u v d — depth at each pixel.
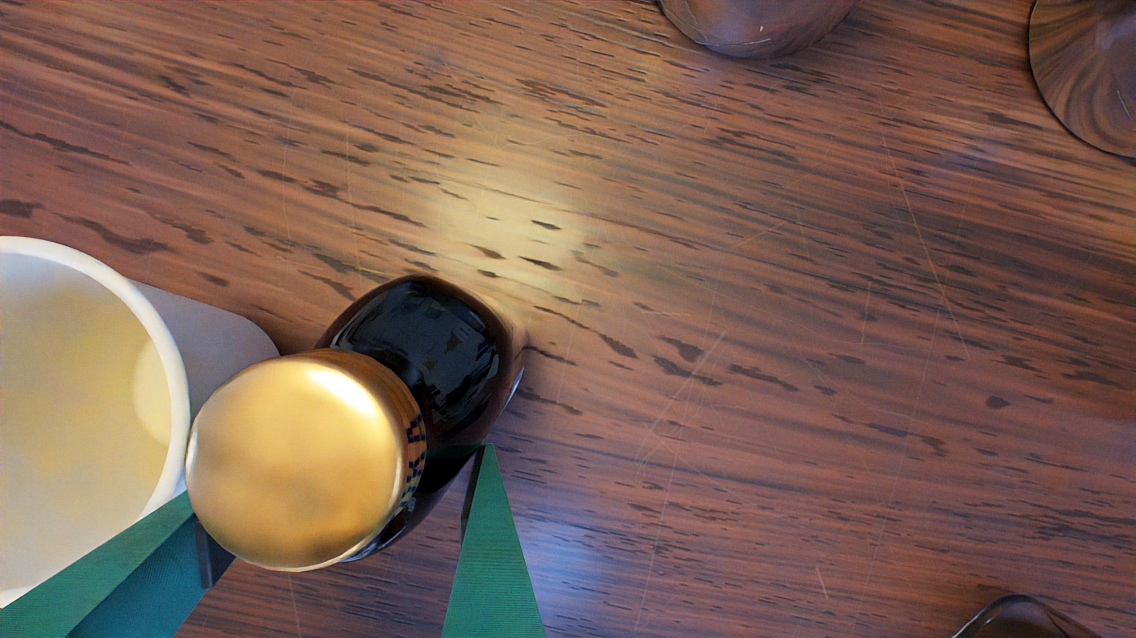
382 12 0.236
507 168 0.236
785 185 0.240
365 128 0.234
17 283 0.162
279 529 0.093
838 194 0.241
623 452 0.235
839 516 0.237
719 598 0.234
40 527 0.166
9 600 0.139
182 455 0.143
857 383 0.239
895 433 0.239
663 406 0.236
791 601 0.236
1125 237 0.245
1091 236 0.244
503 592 0.101
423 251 0.234
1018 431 0.241
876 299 0.240
